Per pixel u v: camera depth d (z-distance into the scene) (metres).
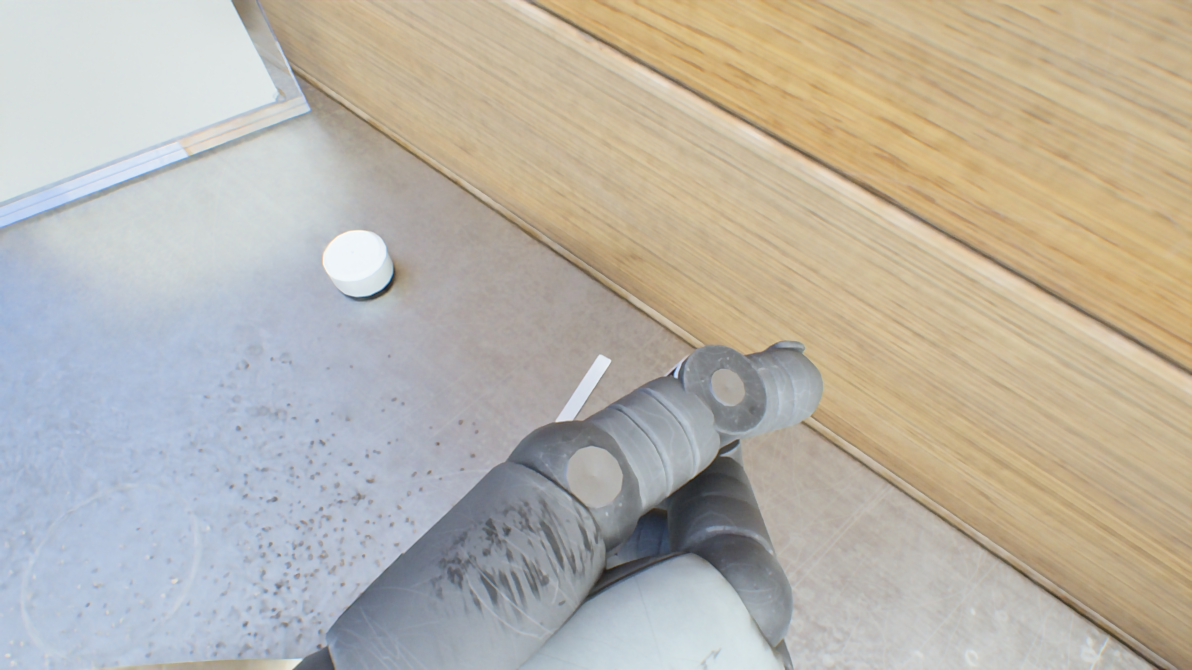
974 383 0.191
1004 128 0.132
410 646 0.093
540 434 0.128
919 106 0.141
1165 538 0.185
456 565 0.103
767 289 0.225
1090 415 0.171
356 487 0.246
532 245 0.303
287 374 0.267
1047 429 0.185
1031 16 0.115
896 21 0.131
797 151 0.177
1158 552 0.191
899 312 0.191
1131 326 0.145
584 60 0.201
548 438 0.126
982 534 0.248
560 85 0.218
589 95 0.212
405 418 0.260
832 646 0.225
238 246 0.297
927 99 0.139
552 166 0.258
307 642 0.220
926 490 0.251
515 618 0.098
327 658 0.098
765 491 0.251
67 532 0.234
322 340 0.275
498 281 0.293
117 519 0.237
